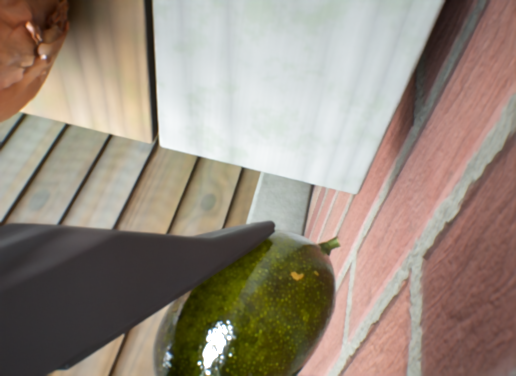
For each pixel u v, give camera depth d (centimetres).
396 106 21.8
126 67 23.4
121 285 8.2
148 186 93.4
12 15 16.5
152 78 24.2
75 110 26.3
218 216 90.3
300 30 20.0
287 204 89.5
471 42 19.4
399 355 18.8
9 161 93.2
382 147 32.9
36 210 87.3
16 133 97.8
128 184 92.4
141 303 8.5
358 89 21.5
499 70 15.8
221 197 93.1
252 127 24.5
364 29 19.4
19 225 7.0
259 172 98.4
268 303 11.9
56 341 7.0
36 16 17.3
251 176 97.7
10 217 86.4
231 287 12.0
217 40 21.2
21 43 17.0
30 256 6.9
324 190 68.1
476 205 15.0
